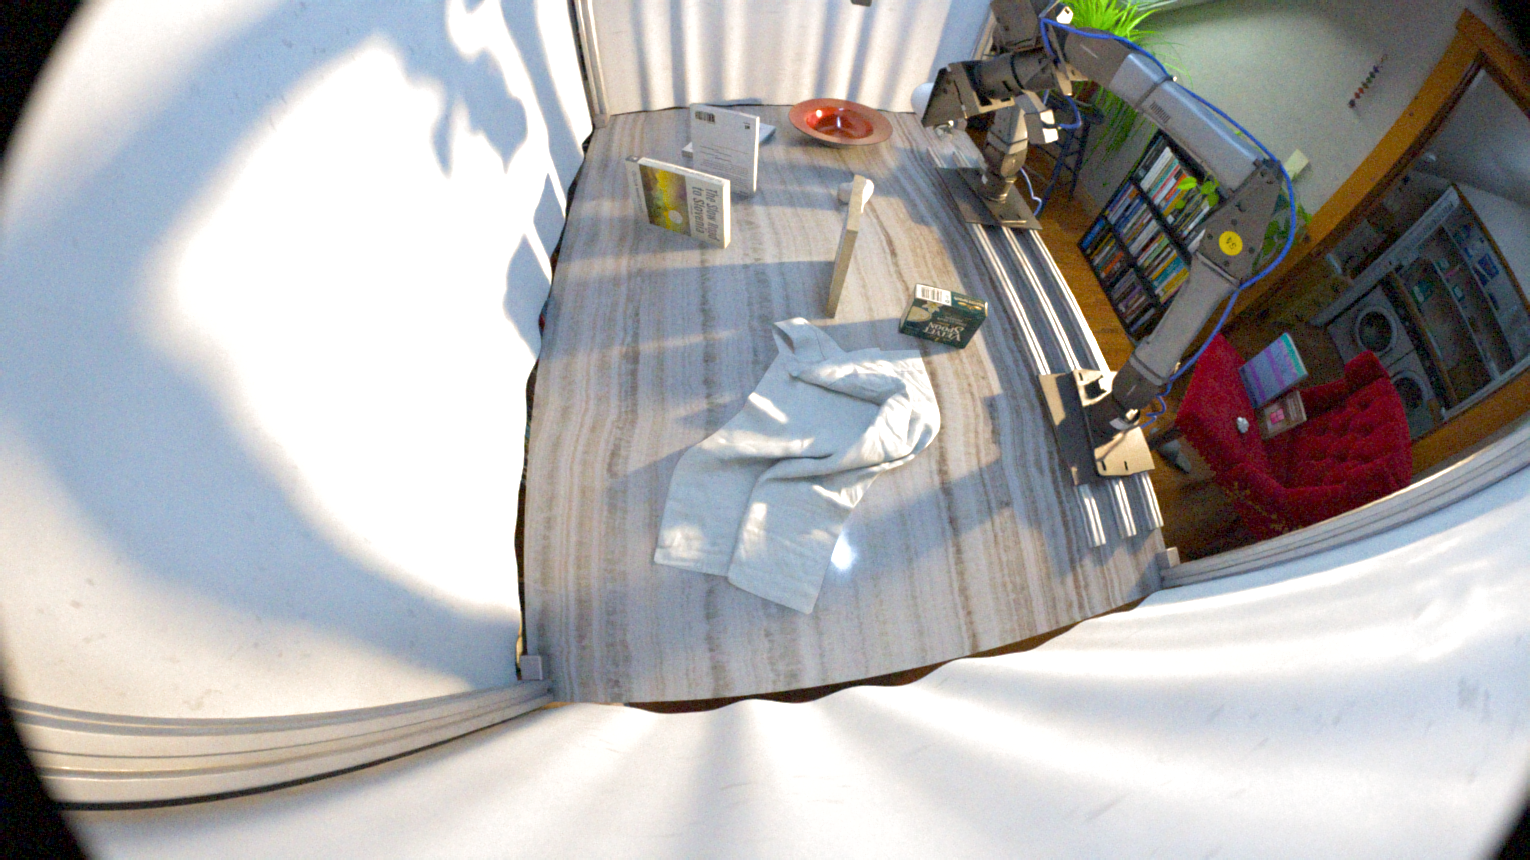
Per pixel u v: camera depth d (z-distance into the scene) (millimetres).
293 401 191
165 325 85
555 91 633
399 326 307
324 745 129
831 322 697
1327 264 1421
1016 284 779
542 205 644
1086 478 597
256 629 129
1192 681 181
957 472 613
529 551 518
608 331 659
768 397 632
